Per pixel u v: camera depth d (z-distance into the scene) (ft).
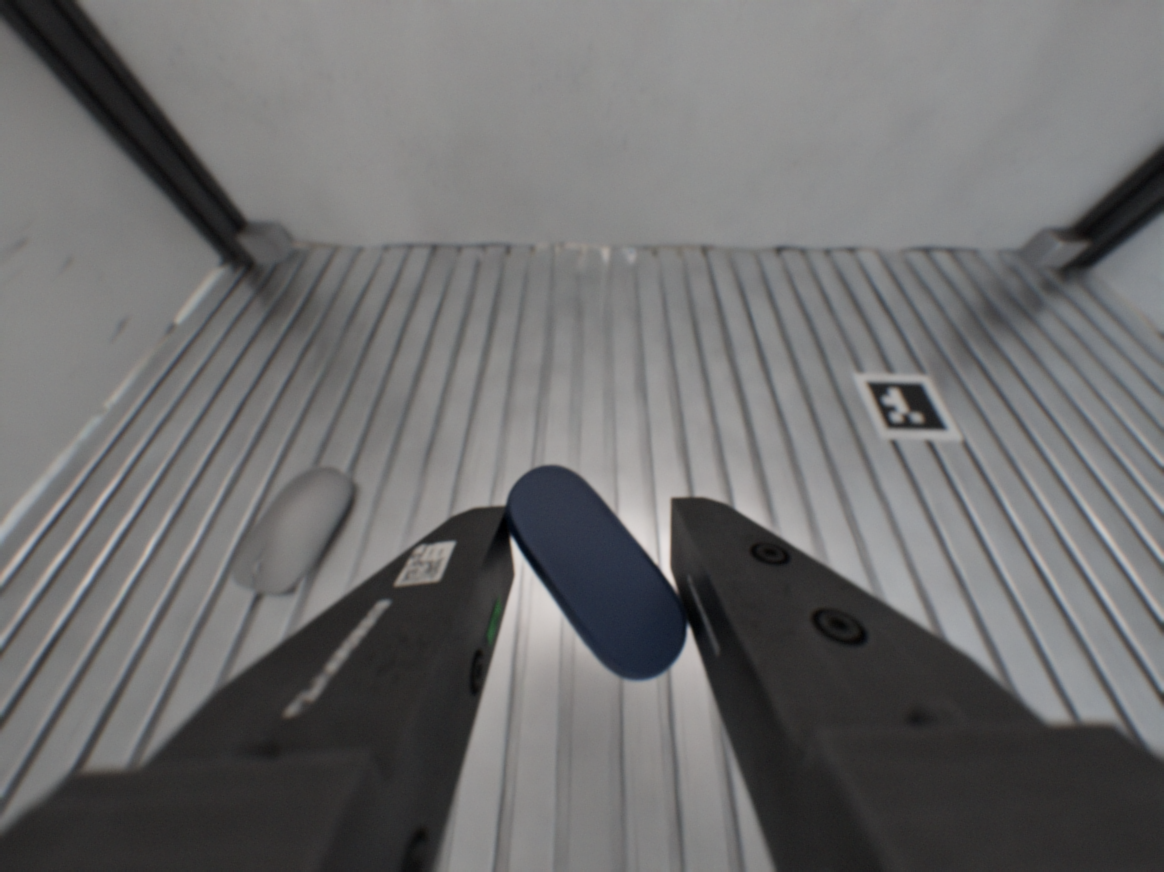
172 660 0.878
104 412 4.259
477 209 1.609
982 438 1.197
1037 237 1.638
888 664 0.184
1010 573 0.982
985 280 1.609
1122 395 1.288
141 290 1.368
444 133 1.368
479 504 1.080
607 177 1.480
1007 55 1.171
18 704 0.833
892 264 1.666
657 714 0.827
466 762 0.785
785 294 1.559
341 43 1.175
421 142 1.391
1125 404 1.268
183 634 0.907
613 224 1.640
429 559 0.284
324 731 0.165
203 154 1.432
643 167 1.447
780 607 0.223
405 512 1.068
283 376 1.327
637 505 1.079
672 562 0.372
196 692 0.846
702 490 1.104
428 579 0.261
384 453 1.167
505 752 0.809
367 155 1.432
